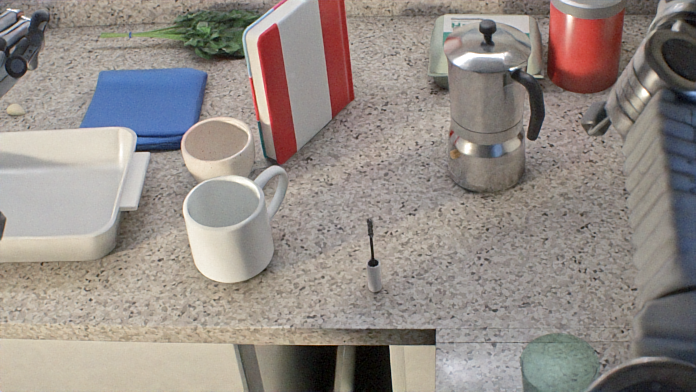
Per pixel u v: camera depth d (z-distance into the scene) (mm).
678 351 591
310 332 1184
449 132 1308
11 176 1390
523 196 1306
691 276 614
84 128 1369
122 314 1211
